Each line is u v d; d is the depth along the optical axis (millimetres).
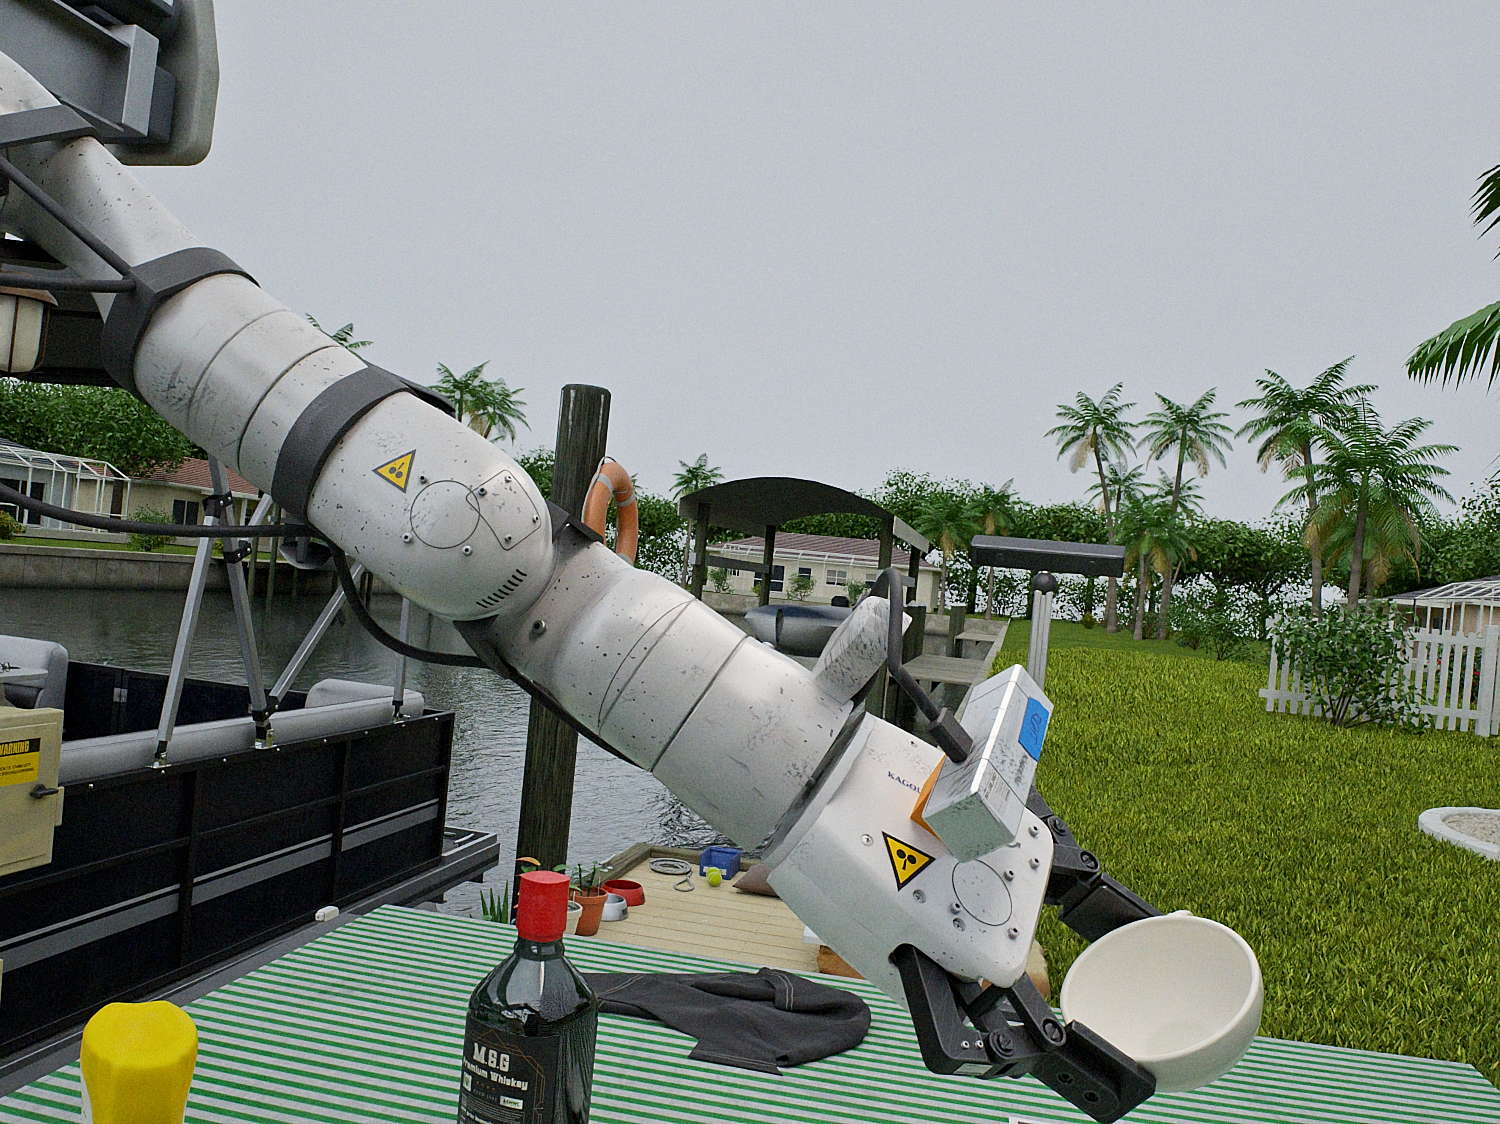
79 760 3131
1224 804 7208
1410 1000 3584
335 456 473
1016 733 459
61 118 527
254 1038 1090
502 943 1441
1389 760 9724
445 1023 1175
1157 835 6373
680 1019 1228
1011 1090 1143
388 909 1529
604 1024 1216
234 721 3816
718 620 493
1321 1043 3272
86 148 531
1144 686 15959
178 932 3535
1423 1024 3368
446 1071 1065
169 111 2443
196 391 484
